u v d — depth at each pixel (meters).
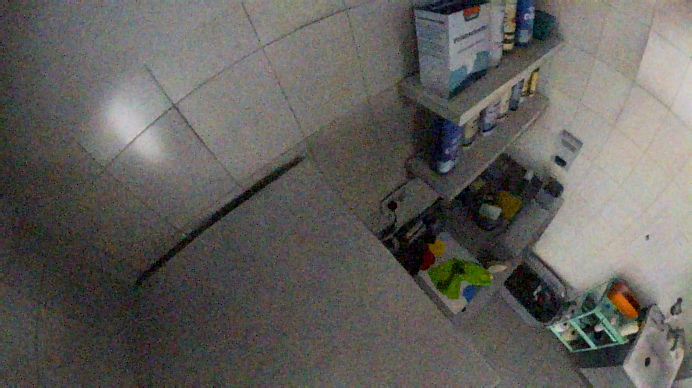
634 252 0.719
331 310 0.373
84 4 0.160
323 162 0.691
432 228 1.249
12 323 0.114
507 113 0.913
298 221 0.486
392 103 0.692
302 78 0.498
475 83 0.566
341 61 0.519
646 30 0.265
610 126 0.656
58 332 0.216
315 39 0.452
